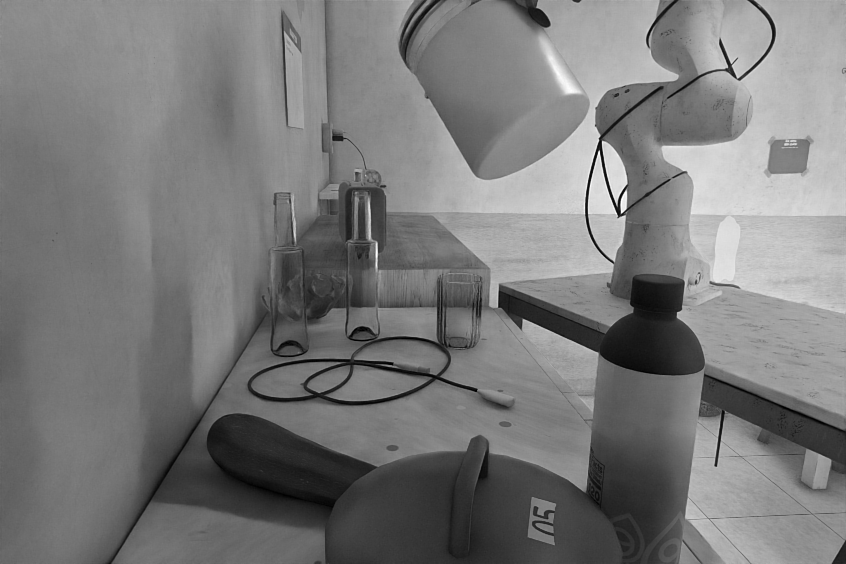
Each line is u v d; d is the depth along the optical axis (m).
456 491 0.234
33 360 0.300
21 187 0.291
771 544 1.910
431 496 0.269
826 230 2.975
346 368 0.723
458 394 0.650
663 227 0.991
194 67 0.583
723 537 1.938
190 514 0.430
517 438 0.551
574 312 0.947
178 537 0.404
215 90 0.663
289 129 1.295
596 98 2.699
